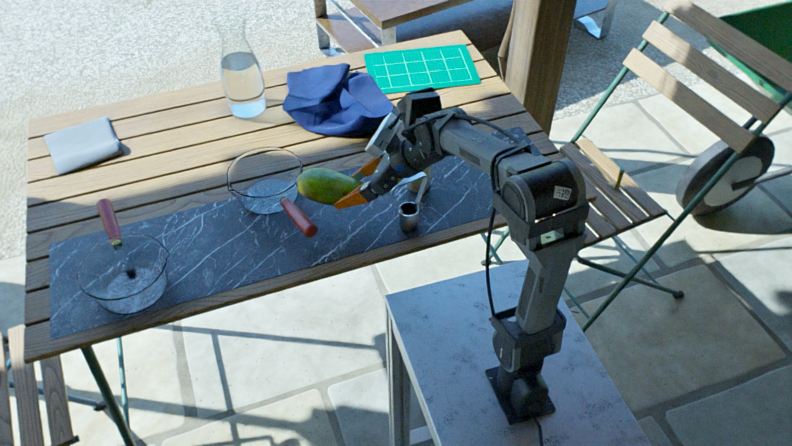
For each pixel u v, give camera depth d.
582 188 0.788
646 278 2.125
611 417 1.041
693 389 1.856
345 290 2.104
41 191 1.388
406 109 1.081
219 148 1.475
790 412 1.806
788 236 2.240
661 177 2.441
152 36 3.143
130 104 1.589
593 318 1.833
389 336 1.259
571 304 2.059
